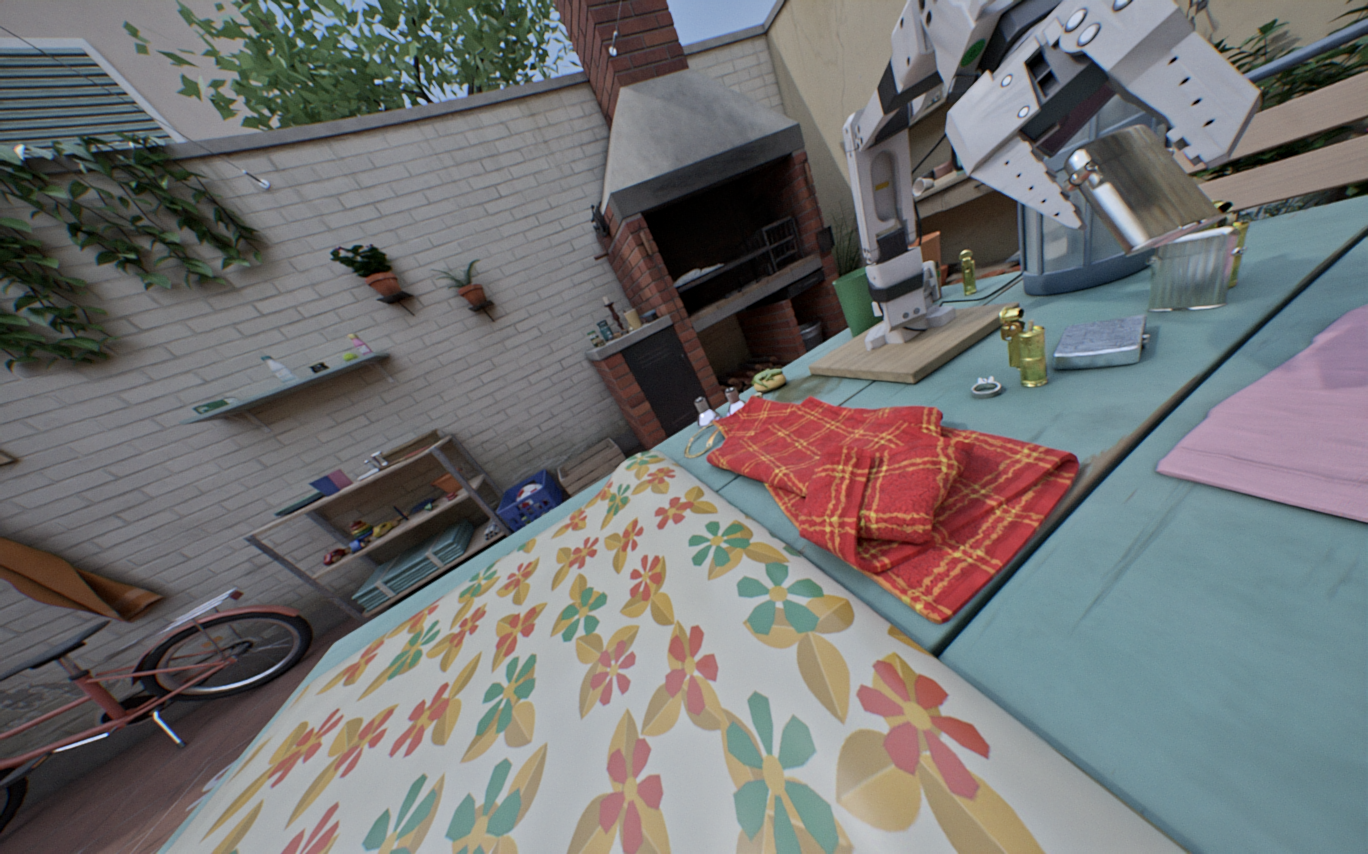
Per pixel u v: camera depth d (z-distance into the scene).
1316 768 0.110
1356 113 0.560
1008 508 0.206
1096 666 0.140
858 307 0.575
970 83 0.202
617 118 2.015
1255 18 1.383
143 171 1.723
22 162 1.631
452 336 2.288
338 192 1.974
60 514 1.836
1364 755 0.110
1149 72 0.156
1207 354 0.255
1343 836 0.102
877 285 0.416
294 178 1.906
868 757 0.123
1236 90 0.145
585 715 0.206
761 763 0.143
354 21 2.714
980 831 0.101
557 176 2.369
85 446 1.819
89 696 1.766
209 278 1.822
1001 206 2.133
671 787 0.158
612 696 0.208
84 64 3.492
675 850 0.141
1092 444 0.226
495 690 0.252
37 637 1.893
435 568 2.160
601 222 2.211
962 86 0.204
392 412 2.235
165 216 1.779
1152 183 0.168
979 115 0.195
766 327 2.814
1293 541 0.152
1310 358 0.218
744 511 0.315
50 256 1.696
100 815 1.667
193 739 1.871
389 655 0.349
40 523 1.822
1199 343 0.267
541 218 2.373
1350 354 0.212
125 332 1.796
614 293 2.656
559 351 2.569
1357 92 0.560
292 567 1.871
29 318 1.673
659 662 0.211
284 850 0.220
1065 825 0.100
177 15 3.645
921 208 2.042
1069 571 0.170
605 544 0.354
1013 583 0.175
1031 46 0.177
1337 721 0.115
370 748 0.258
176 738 1.843
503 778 0.196
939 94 2.022
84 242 1.671
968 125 0.199
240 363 1.946
